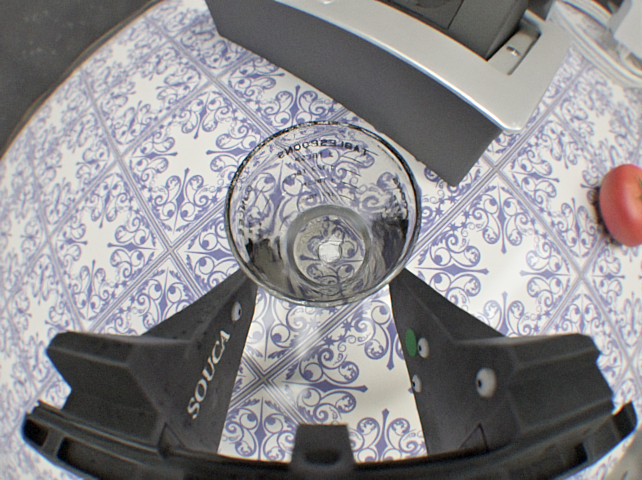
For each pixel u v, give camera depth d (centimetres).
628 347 13.8
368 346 15.7
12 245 19.0
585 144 17.6
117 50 23.3
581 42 18.7
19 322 17.3
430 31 11.3
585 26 21.4
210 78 20.6
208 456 5.5
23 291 17.9
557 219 16.4
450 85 10.5
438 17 11.0
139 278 17.4
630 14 10.4
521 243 16.3
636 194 12.0
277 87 19.8
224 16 18.3
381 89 14.8
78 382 5.3
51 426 5.1
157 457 5.2
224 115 19.6
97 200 19.0
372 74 14.3
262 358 15.9
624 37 13.3
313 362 15.7
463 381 6.6
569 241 16.1
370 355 15.6
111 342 5.1
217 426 8.6
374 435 14.5
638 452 11.2
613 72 17.9
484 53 10.8
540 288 15.6
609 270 15.3
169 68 21.4
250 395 15.5
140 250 17.8
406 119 15.4
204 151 19.0
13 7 11.6
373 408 14.9
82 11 20.1
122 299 17.1
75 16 20.0
